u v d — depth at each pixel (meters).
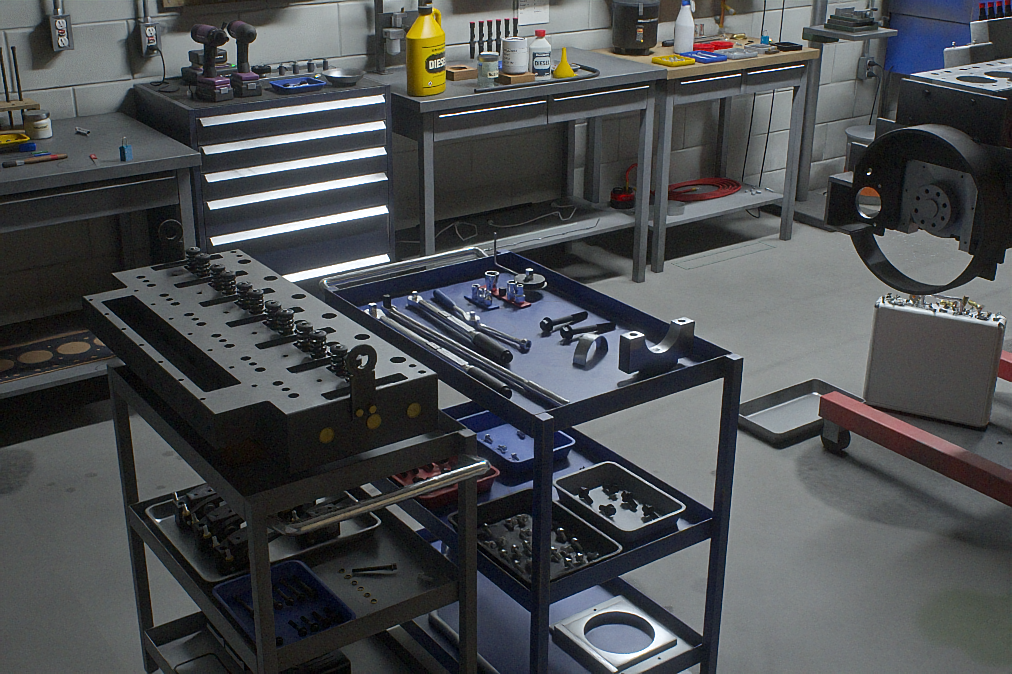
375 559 2.403
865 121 6.737
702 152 6.089
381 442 2.039
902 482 3.724
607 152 5.733
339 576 2.348
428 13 4.380
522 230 5.110
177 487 3.661
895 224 3.486
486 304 2.669
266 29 4.580
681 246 5.761
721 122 6.020
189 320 2.269
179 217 3.905
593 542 2.436
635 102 4.969
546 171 5.559
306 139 4.234
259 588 1.983
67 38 4.132
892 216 3.476
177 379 2.032
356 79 4.330
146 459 3.819
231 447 2.093
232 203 4.157
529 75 4.643
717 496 2.447
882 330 4.078
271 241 4.305
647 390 2.247
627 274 5.401
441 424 2.239
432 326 2.571
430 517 2.489
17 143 3.884
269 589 1.995
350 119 4.334
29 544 3.370
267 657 2.036
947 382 4.035
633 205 5.635
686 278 5.360
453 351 2.452
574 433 2.840
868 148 3.376
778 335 4.777
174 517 2.538
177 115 4.065
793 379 4.403
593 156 5.597
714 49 5.492
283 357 2.118
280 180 4.252
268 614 2.009
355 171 4.412
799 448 3.920
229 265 2.548
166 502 2.537
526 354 2.441
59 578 3.221
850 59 6.507
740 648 2.973
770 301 5.113
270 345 2.187
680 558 3.332
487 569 2.346
